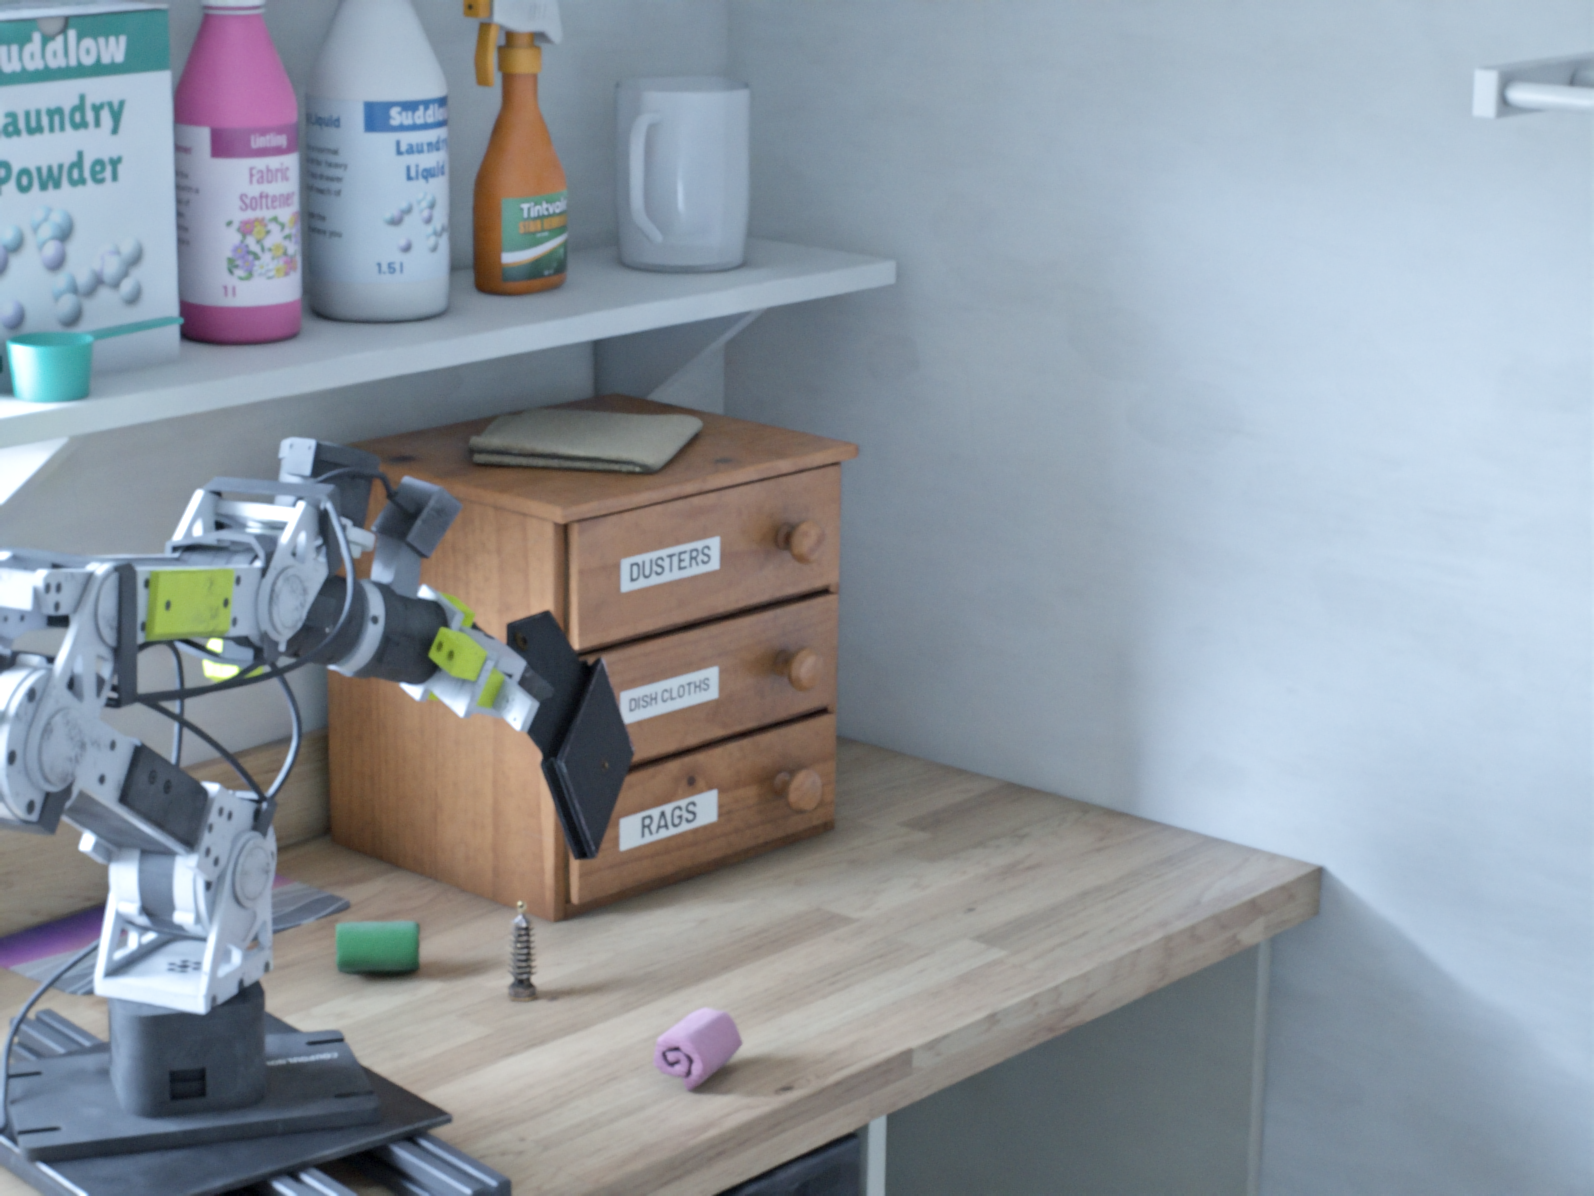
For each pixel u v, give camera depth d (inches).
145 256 89.35
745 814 102.11
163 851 78.40
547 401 109.81
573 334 98.12
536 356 109.06
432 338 94.42
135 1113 79.57
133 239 88.94
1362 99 97.86
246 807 80.04
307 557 80.85
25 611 74.74
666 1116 84.63
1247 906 100.59
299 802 103.66
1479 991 100.78
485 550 96.73
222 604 77.65
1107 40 103.25
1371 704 101.41
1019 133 106.04
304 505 80.55
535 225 100.84
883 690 113.92
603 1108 85.04
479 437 98.97
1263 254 101.00
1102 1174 110.41
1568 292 94.71
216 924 79.00
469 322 96.85
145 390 86.98
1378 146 97.80
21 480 88.73
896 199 109.72
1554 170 94.30
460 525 97.28
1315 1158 105.81
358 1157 80.98
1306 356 100.68
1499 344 96.41
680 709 99.16
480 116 105.34
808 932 97.23
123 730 99.00
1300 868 103.18
